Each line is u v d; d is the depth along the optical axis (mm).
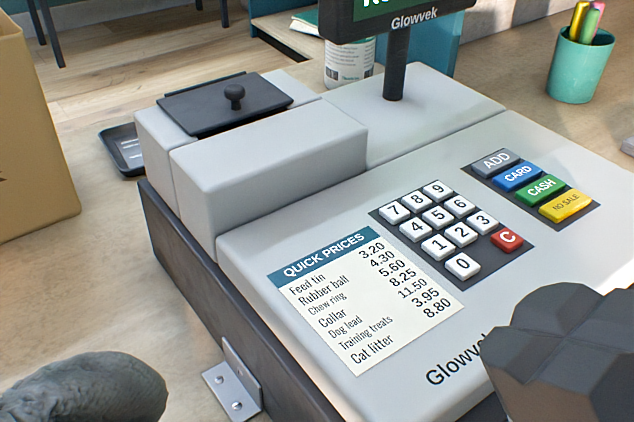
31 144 569
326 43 847
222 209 418
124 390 284
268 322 393
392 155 514
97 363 281
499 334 73
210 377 481
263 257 408
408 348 349
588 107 862
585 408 59
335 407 348
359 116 564
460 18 798
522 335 71
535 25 1112
